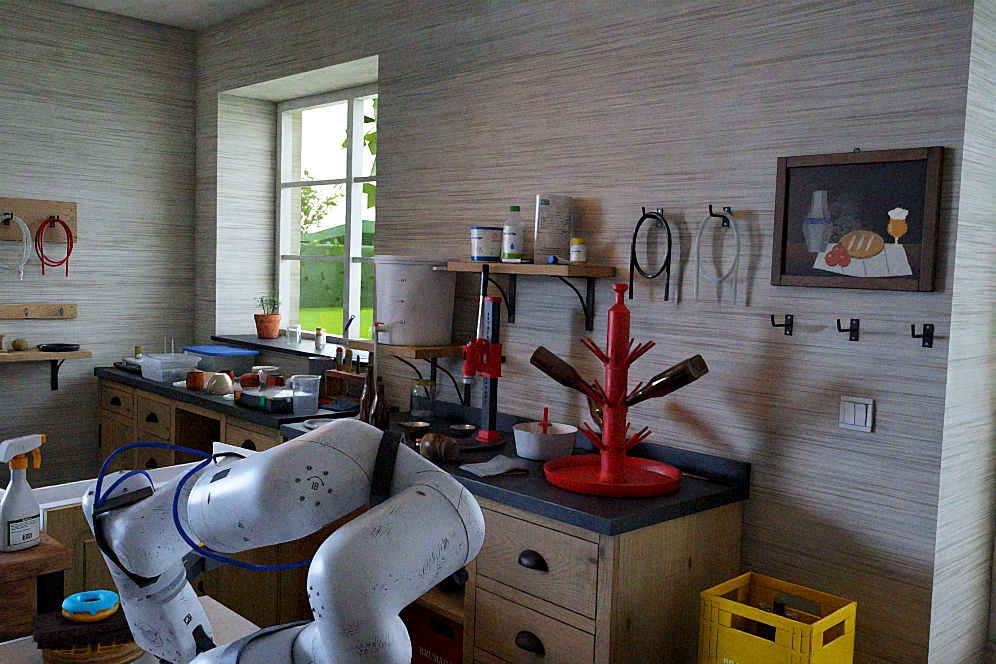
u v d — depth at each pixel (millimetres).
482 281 2947
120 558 968
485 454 2843
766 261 2507
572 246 2893
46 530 2319
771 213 2492
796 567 2467
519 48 3171
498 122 3257
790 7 2437
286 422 3368
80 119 4561
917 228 2201
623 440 2511
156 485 2589
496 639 2487
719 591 2232
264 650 832
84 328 4649
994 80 2230
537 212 2920
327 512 813
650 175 2782
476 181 3349
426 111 3546
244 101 4878
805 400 2435
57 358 4362
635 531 2235
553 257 2769
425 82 3546
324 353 4130
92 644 1662
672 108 2717
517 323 3214
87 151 4594
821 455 2407
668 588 2348
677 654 2398
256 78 4482
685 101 2684
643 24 2786
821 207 2374
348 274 4556
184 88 4907
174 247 4935
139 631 1119
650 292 2793
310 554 3161
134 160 4756
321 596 716
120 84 4679
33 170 4432
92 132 4604
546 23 3076
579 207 2992
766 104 2495
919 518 2229
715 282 2626
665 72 2732
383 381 3796
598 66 2918
